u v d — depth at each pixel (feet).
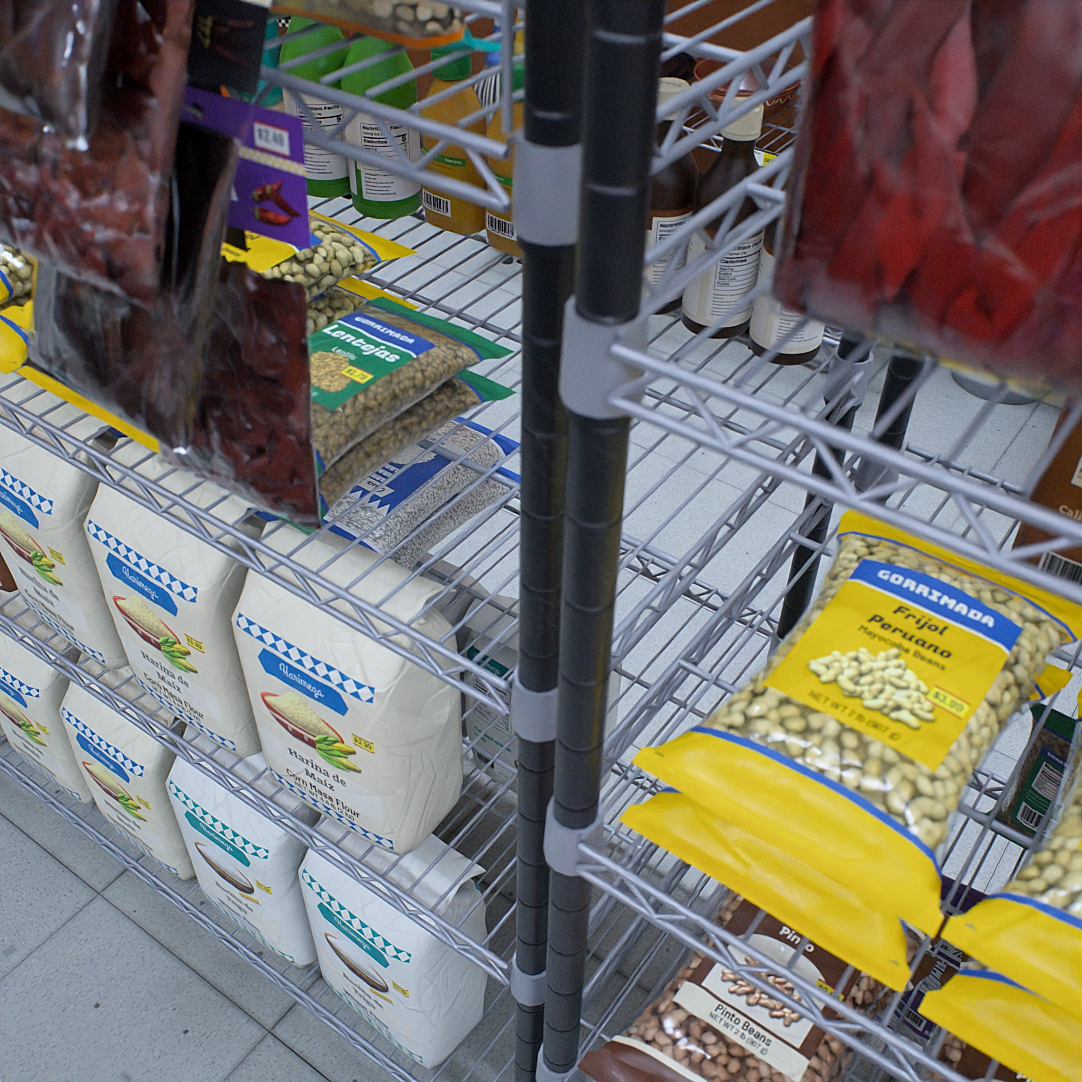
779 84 1.920
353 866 3.195
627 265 1.391
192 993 4.642
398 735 2.831
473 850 5.149
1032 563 2.555
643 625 2.462
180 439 1.812
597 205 1.344
